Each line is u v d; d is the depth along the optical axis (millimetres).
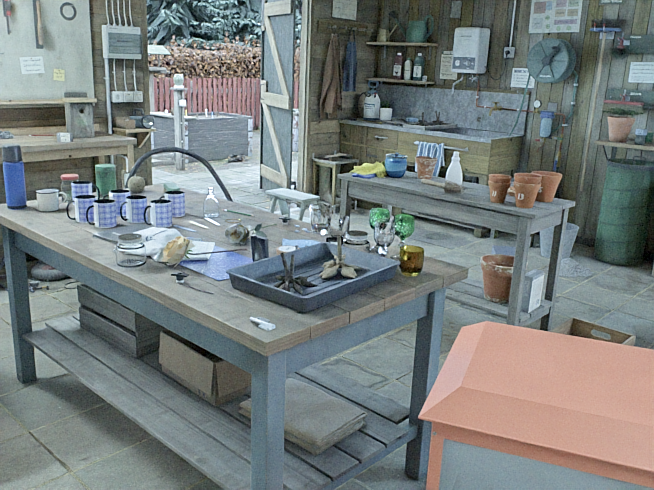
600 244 5095
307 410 2234
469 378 1342
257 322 1650
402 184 3587
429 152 5776
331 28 6143
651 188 4856
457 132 6196
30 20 4191
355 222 6023
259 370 1668
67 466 2355
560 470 1242
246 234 2371
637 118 5110
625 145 4871
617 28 5029
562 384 1333
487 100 5954
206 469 1978
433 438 1318
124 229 2422
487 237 5689
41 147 3928
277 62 6444
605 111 5006
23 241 2671
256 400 1700
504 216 3128
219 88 12144
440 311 2202
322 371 2624
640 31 4985
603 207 5047
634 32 5016
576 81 5361
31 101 4219
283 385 1701
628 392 1311
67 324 2969
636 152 5159
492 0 5771
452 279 2116
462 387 1306
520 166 5862
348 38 6296
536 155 5740
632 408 1250
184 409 2304
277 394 1691
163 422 2219
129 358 2667
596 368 1410
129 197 2592
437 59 6262
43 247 2540
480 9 5866
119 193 2631
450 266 2184
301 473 1978
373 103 6406
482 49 5781
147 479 2301
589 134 5330
